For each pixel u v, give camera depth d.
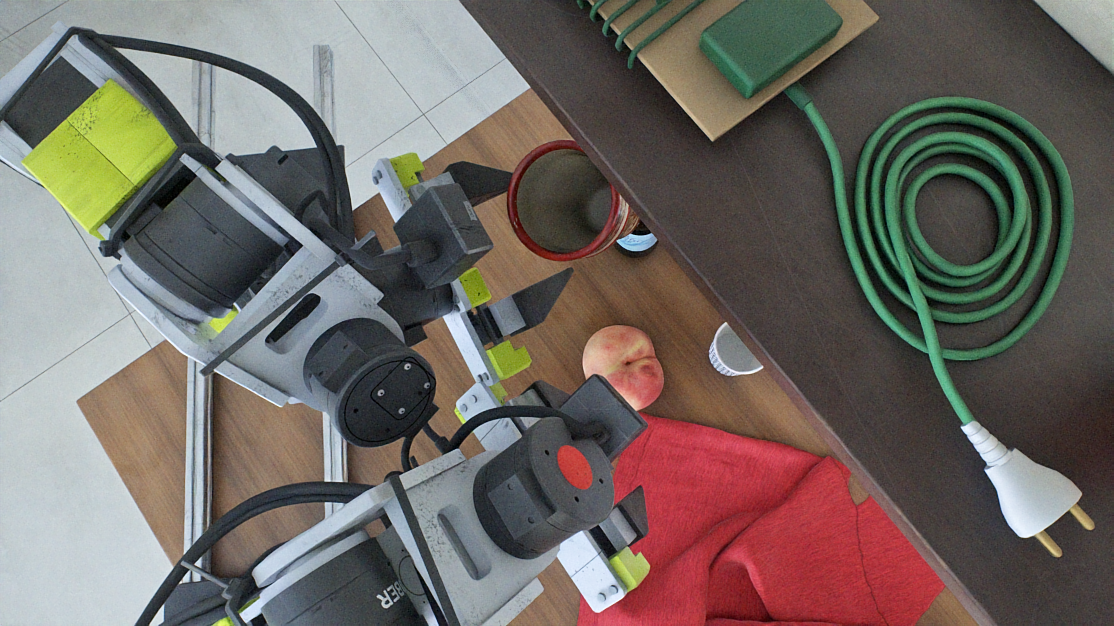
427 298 0.419
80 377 1.556
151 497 0.758
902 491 0.310
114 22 1.755
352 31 1.734
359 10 1.747
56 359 1.566
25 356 1.570
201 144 0.340
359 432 0.344
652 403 0.768
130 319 1.583
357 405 0.336
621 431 0.377
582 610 0.720
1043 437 0.314
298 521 0.749
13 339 1.579
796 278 0.333
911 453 0.313
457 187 0.368
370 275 0.402
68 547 1.475
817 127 0.343
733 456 0.750
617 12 0.343
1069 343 0.323
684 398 0.768
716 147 0.349
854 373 0.322
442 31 1.728
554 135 0.842
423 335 0.424
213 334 0.353
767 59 0.325
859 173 0.339
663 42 0.344
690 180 0.345
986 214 0.337
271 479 0.760
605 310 0.793
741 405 0.765
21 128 0.382
